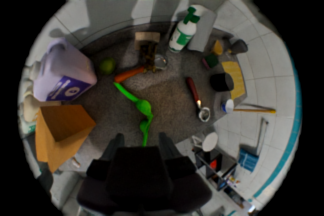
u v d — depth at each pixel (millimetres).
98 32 172
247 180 431
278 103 173
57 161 98
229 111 375
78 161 276
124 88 305
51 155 72
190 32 186
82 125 206
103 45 239
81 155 281
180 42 246
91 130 289
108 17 130
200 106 355
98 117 293
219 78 307
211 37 361
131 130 324
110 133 308
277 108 187
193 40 269
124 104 311
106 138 306
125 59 293
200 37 262
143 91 320
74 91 203
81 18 67
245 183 447
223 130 923
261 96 333
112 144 97
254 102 418
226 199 815
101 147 304
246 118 539
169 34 314
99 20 122
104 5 74
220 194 1081
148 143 342
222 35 346
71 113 185
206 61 332
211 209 822
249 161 430
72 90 188
